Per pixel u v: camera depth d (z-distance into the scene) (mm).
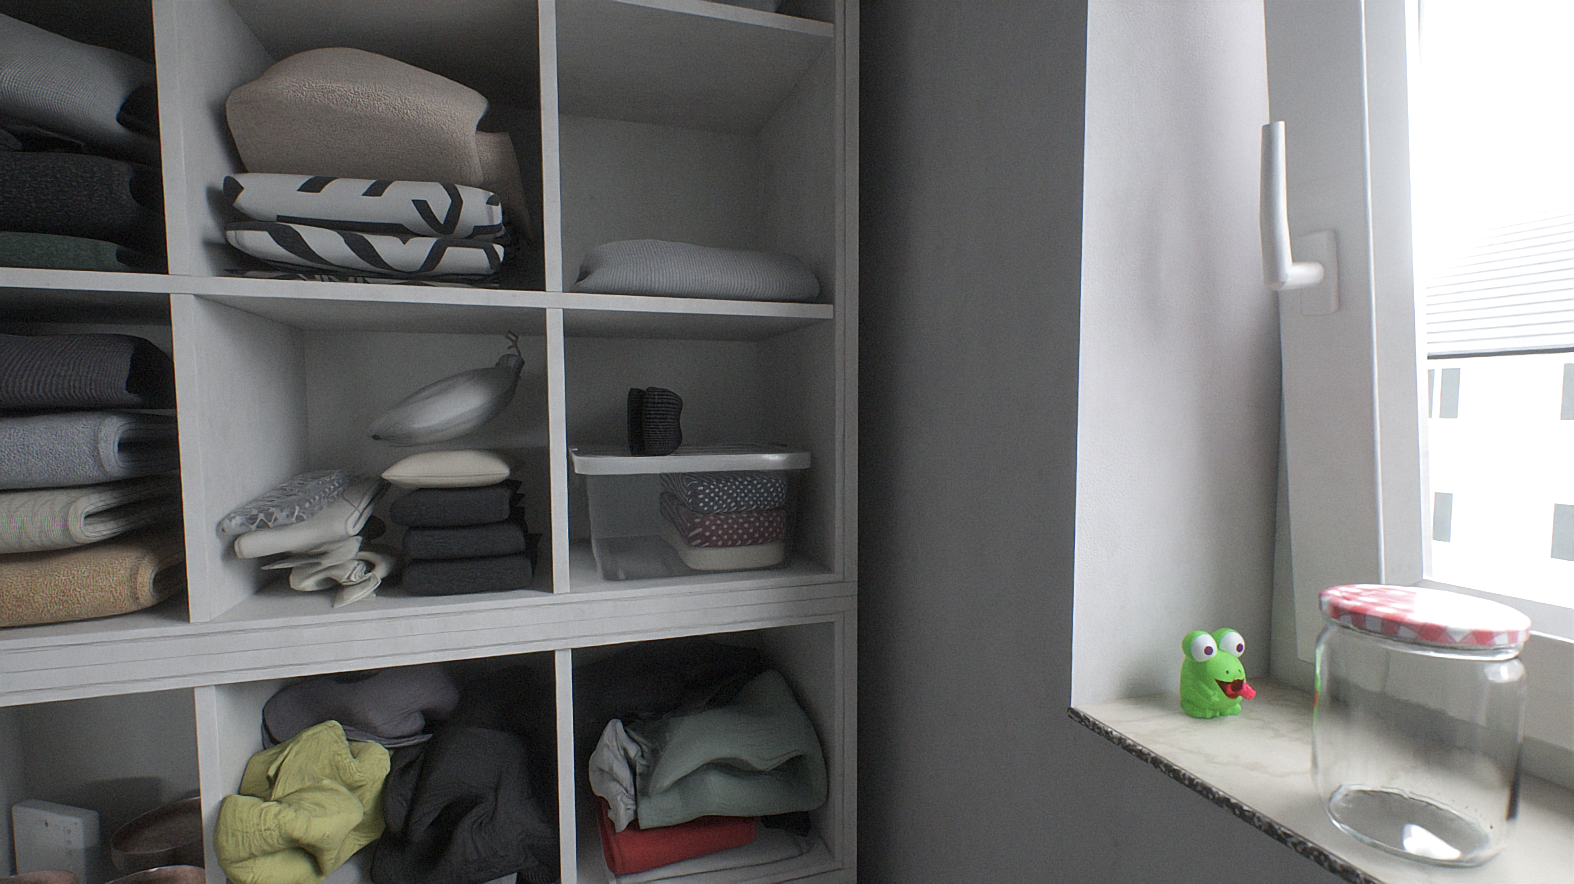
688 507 980
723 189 1269
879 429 1067
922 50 922
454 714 975
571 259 1197
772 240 1203
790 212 1114
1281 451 745
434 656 827
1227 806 525
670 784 942
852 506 980
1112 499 688
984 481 815
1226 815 533
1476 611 453
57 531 722
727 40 942
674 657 1163
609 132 1203
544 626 863
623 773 966
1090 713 670
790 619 962
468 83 1066
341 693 908
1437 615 444
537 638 861
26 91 687
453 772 878
